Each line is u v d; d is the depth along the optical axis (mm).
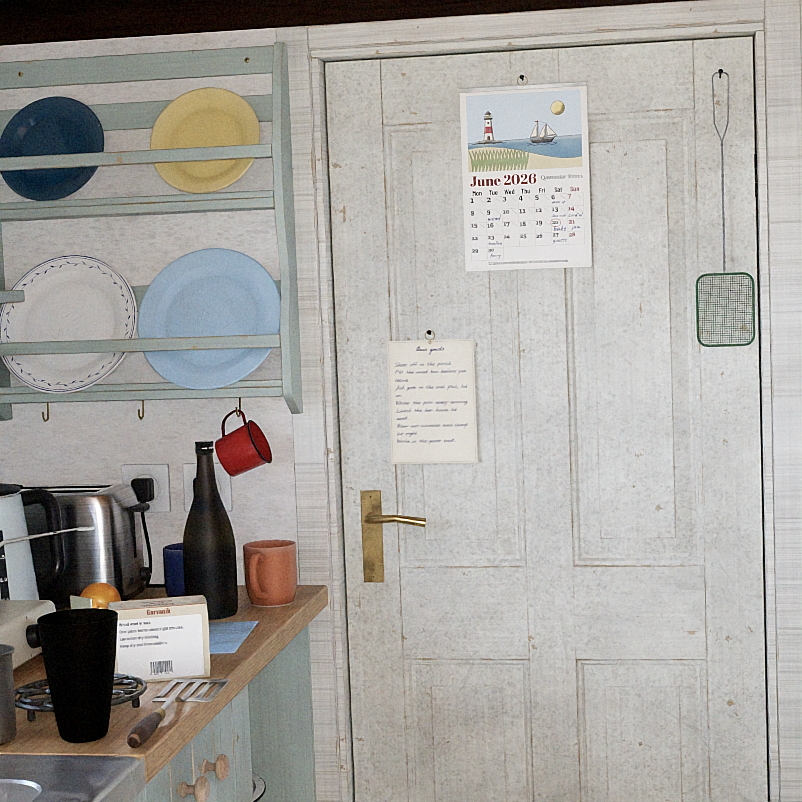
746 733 2635
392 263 2673
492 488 2673
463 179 2628
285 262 2587
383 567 2710
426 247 2657
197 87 2661
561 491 2652
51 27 2705
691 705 2657
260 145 2564
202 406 2706
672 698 2653
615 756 2677
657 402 2616
